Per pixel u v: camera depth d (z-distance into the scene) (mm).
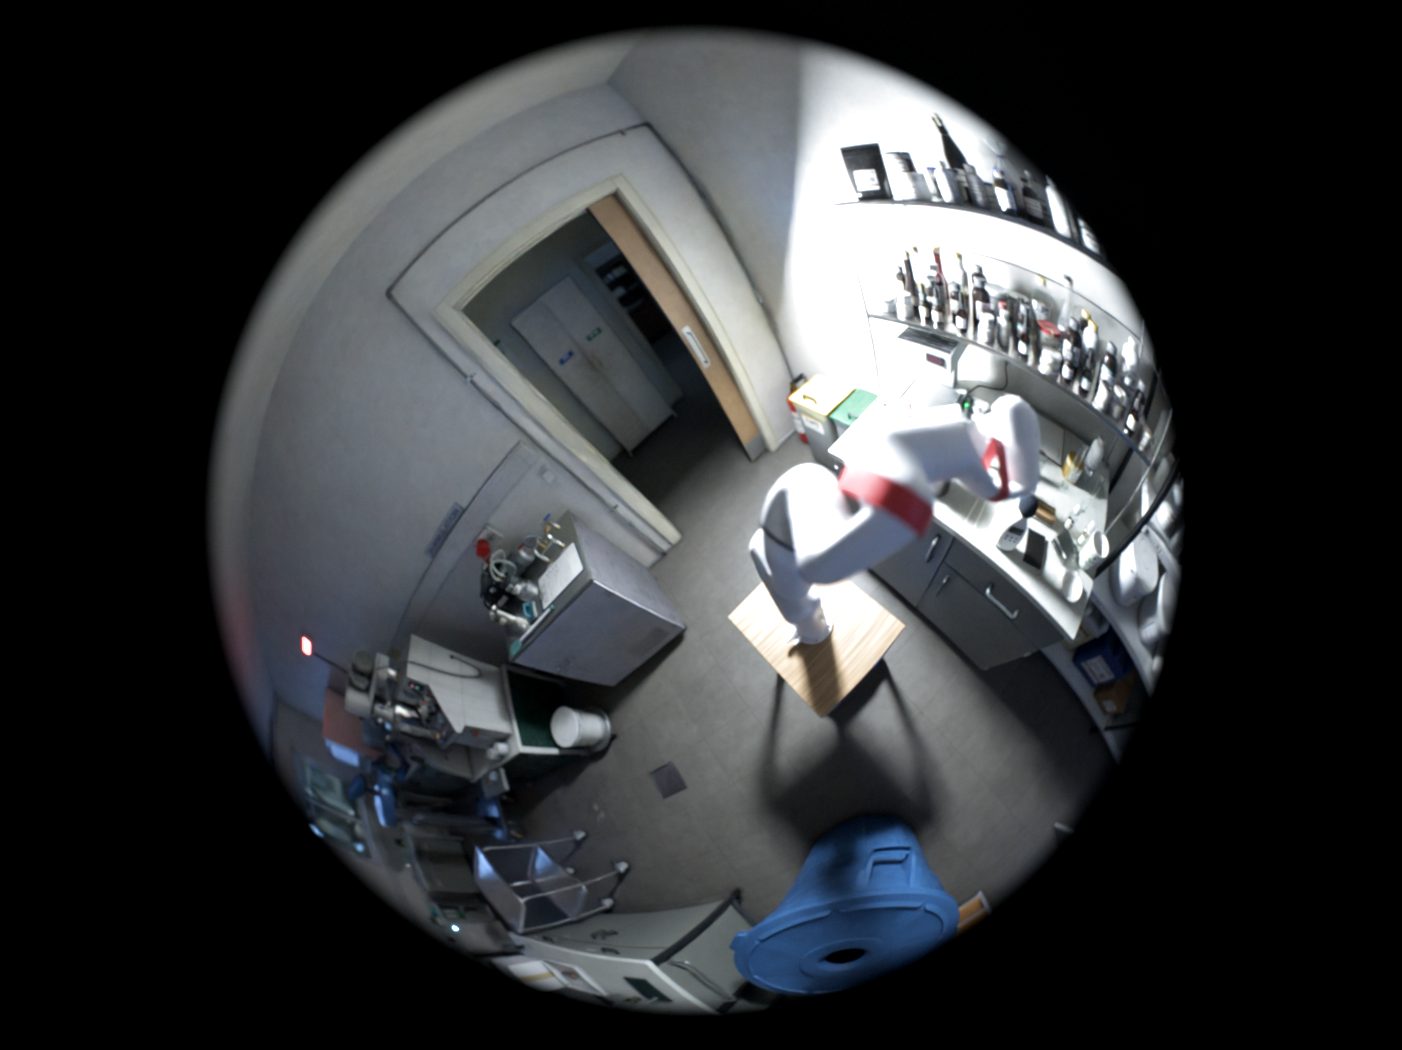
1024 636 467
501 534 1535
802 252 1000
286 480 468
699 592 1990
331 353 464
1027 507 353
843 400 1483
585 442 1566
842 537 295
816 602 580
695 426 3045
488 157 353
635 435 3191
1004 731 606
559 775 1628
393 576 1227
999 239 231
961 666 952
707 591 1964
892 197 299
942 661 1028
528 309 1934
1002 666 799
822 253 924
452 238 591
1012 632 525
